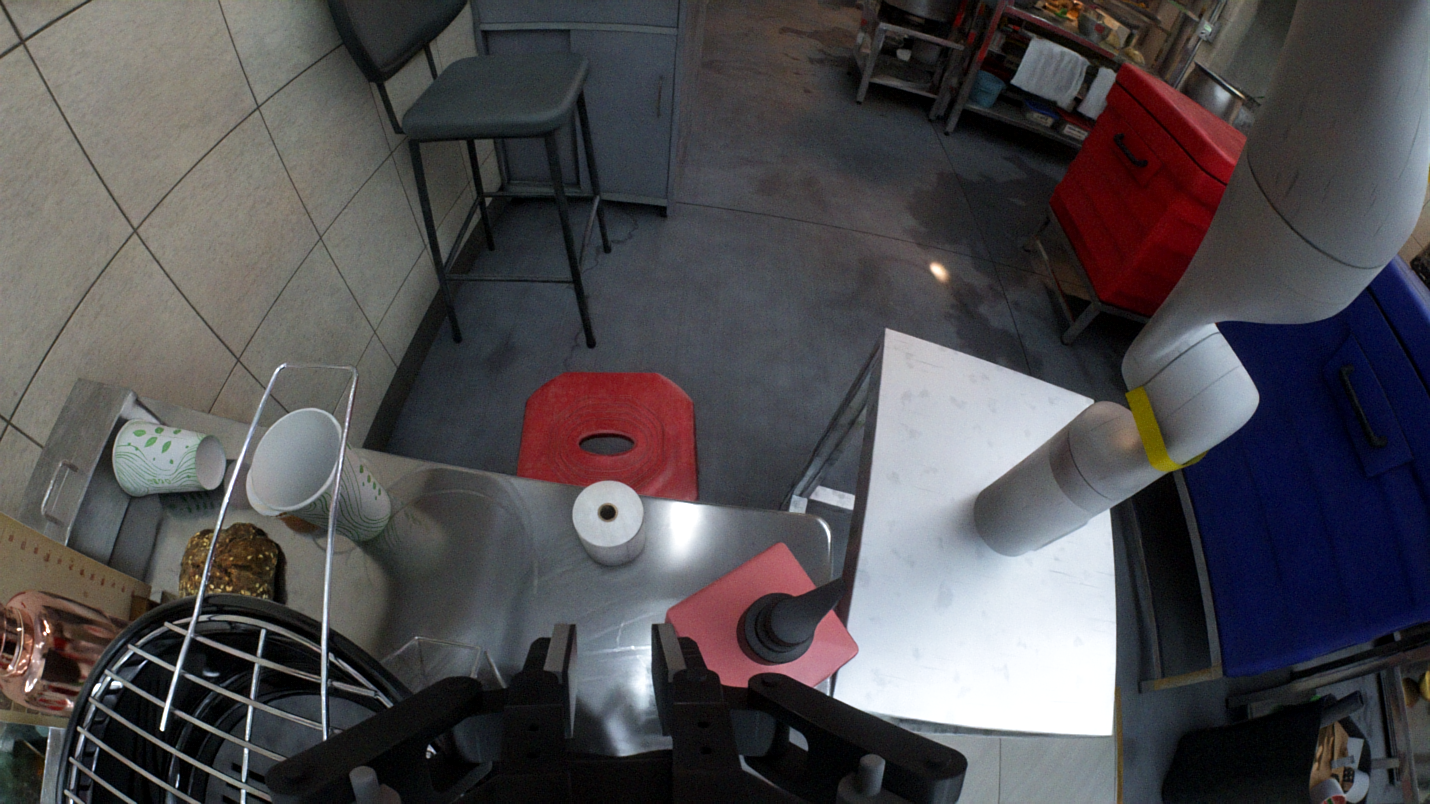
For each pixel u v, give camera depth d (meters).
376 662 0.146
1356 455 0.480
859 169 2.084
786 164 2.035
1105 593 0.482
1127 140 1.215
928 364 0.644
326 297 0.878
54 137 0.236
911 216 1.929
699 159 1.992
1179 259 1.186
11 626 0.099
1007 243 1.926
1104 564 0.502
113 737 0.105
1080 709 0.406
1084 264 1.492
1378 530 0.400
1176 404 0.273
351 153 0.850
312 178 0.756
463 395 1.297
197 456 0.335
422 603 0.345
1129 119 1.189
